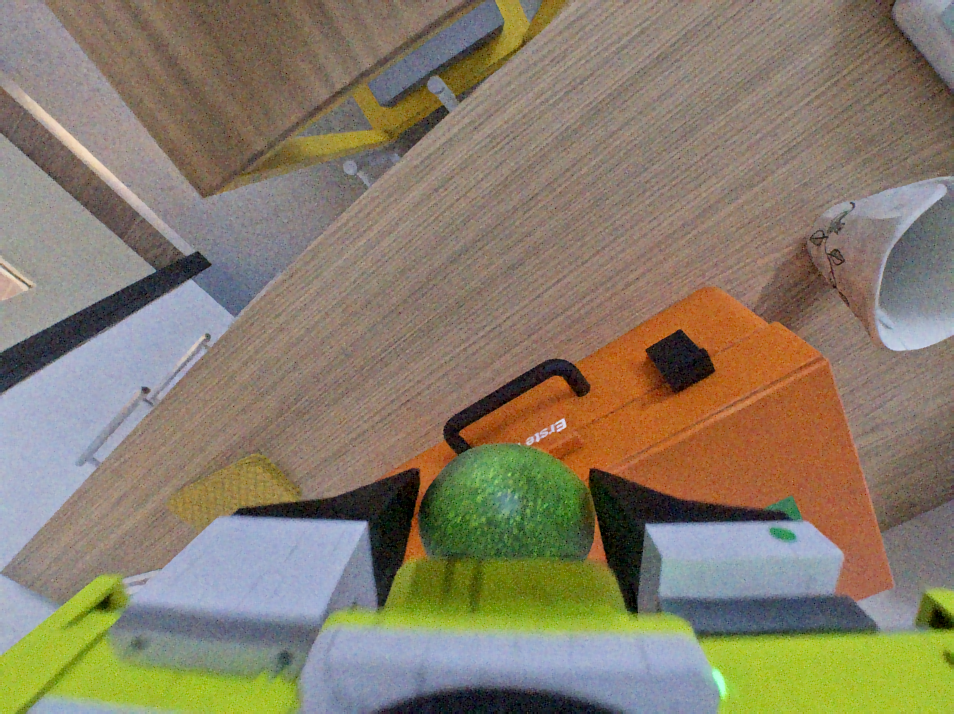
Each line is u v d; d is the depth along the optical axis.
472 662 0.051
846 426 0.216
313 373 0.340
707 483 0.235
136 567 0.472
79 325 0.796
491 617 0.057
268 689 0.067
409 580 0.062
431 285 0.304
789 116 0.249
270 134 0.292
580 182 0.270
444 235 0.287
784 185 0.269
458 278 0.302
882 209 0.214
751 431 0.216
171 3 0.253
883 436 0.375
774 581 0.082
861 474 0.234
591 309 0.313
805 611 0.078
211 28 0.260
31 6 0.899
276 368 0.337
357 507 0.109
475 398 0.351
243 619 0.070
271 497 0.388
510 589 0.060
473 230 0.285
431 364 0.336
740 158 0.261
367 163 0.373
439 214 0.280
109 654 0.073
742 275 0.300
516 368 0.337
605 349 0.318
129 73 0.271
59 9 0.252
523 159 0.263
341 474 0.393
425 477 0.341
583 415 0.279
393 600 0.061
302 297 0.308
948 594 0.078
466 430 0.355
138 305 0.934
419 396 0.350
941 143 0.254
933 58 0.222
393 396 0.350
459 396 0.350
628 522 0.105
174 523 0.432
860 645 0.071
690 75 0.239
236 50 0.266
